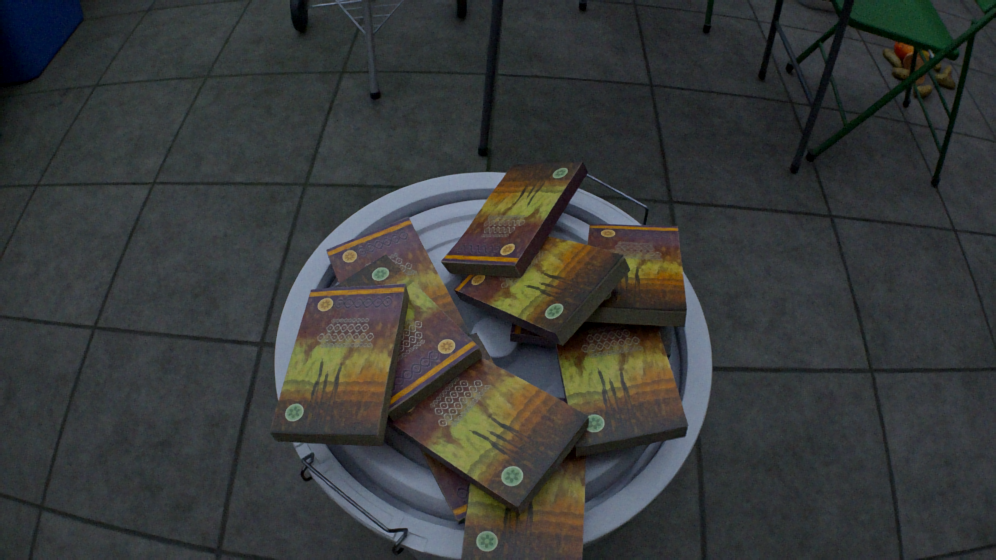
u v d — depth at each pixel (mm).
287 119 1752
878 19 1371
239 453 1217
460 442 598
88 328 1366
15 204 1593
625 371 646
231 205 1575
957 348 1355
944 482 1164
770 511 1157
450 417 618
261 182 1618
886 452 1214
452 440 601
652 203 1589
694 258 1497
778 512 1155
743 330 1389
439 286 746
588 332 685
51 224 1547
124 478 1170
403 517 627
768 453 1226
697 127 1751
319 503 1169
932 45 1336
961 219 1598
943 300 1436
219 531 1125
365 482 671
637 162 1666
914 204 1621
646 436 597
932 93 1939
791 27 2089
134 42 2021
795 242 1530
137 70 1921
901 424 1249
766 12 2134
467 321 776
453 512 607
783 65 1948
